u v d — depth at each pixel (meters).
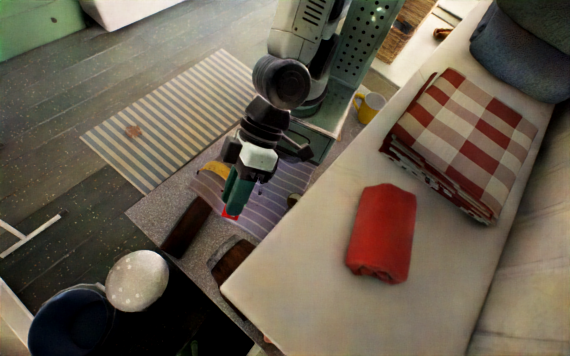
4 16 1.779
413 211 0.268
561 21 0.387
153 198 0.821
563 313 0.217
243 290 0.255
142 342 1.388
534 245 0.294
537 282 0.258
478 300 0.293
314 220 0.299
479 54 0.471
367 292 0.275
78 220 1.585
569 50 0.397
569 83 0.430
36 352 1.116
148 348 1.382
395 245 0.246
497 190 0.327
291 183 0.928
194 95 2.126
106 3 2.051
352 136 1.071
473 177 0.331
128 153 1.815
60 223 1.561
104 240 1.564
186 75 2.200
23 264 1.442
